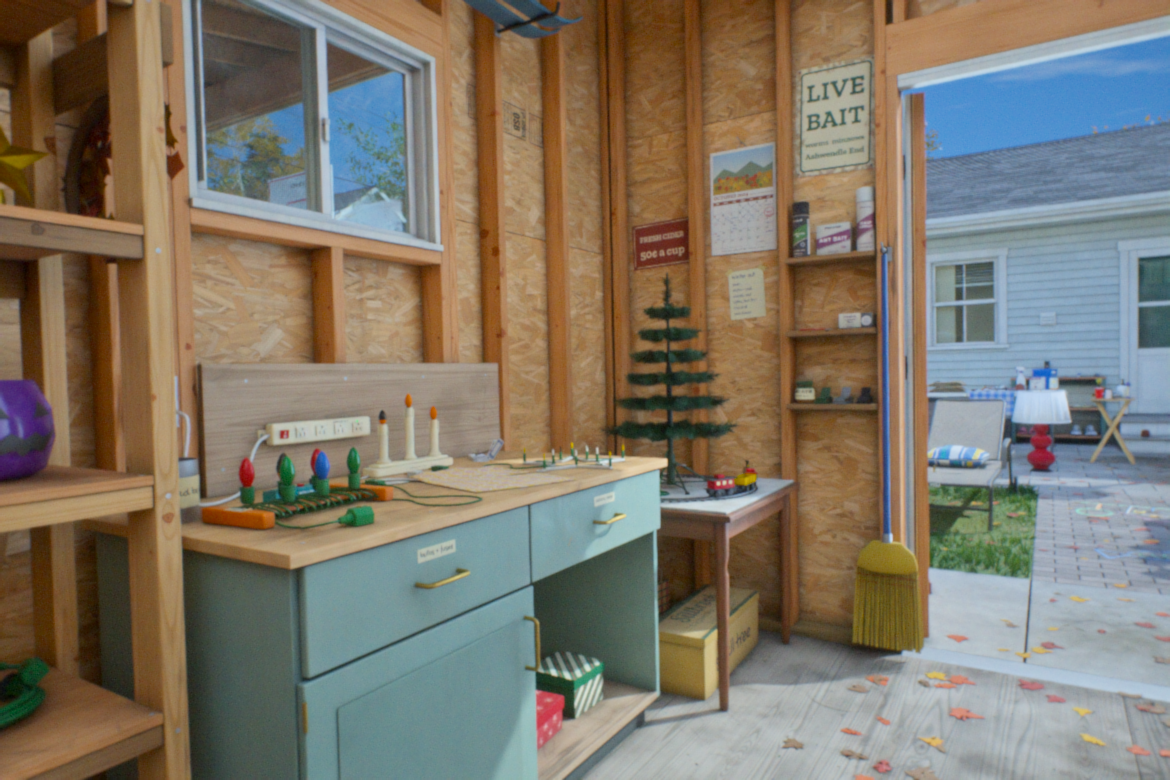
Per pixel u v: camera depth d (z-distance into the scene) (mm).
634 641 2225
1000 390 7976
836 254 2725
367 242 2060
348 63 4176
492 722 1508
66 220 1027
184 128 1624
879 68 2668
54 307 1332
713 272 3133
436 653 1375
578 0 3156
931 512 5292
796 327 2953
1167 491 5893
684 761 1999
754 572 3087
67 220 1028
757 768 1955
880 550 2644
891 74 2647
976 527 4776
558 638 2376
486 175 2574
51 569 1329
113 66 1146
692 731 2163
